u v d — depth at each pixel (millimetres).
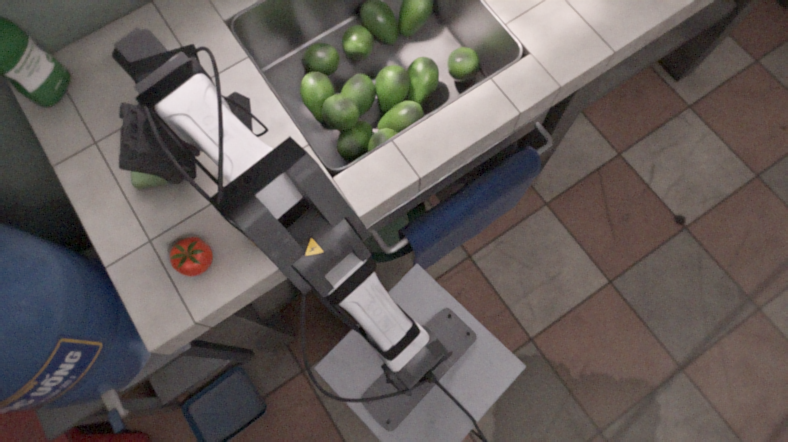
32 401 782
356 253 530
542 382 1482
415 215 1586
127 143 694
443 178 890
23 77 801
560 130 1319
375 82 989
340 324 1544
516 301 1552
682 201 1634
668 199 1637
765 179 1649
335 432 1455
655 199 1638
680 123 1714
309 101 992
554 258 1589
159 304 770
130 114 711
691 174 1660
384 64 1074
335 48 1088
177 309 767
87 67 894
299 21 1026
